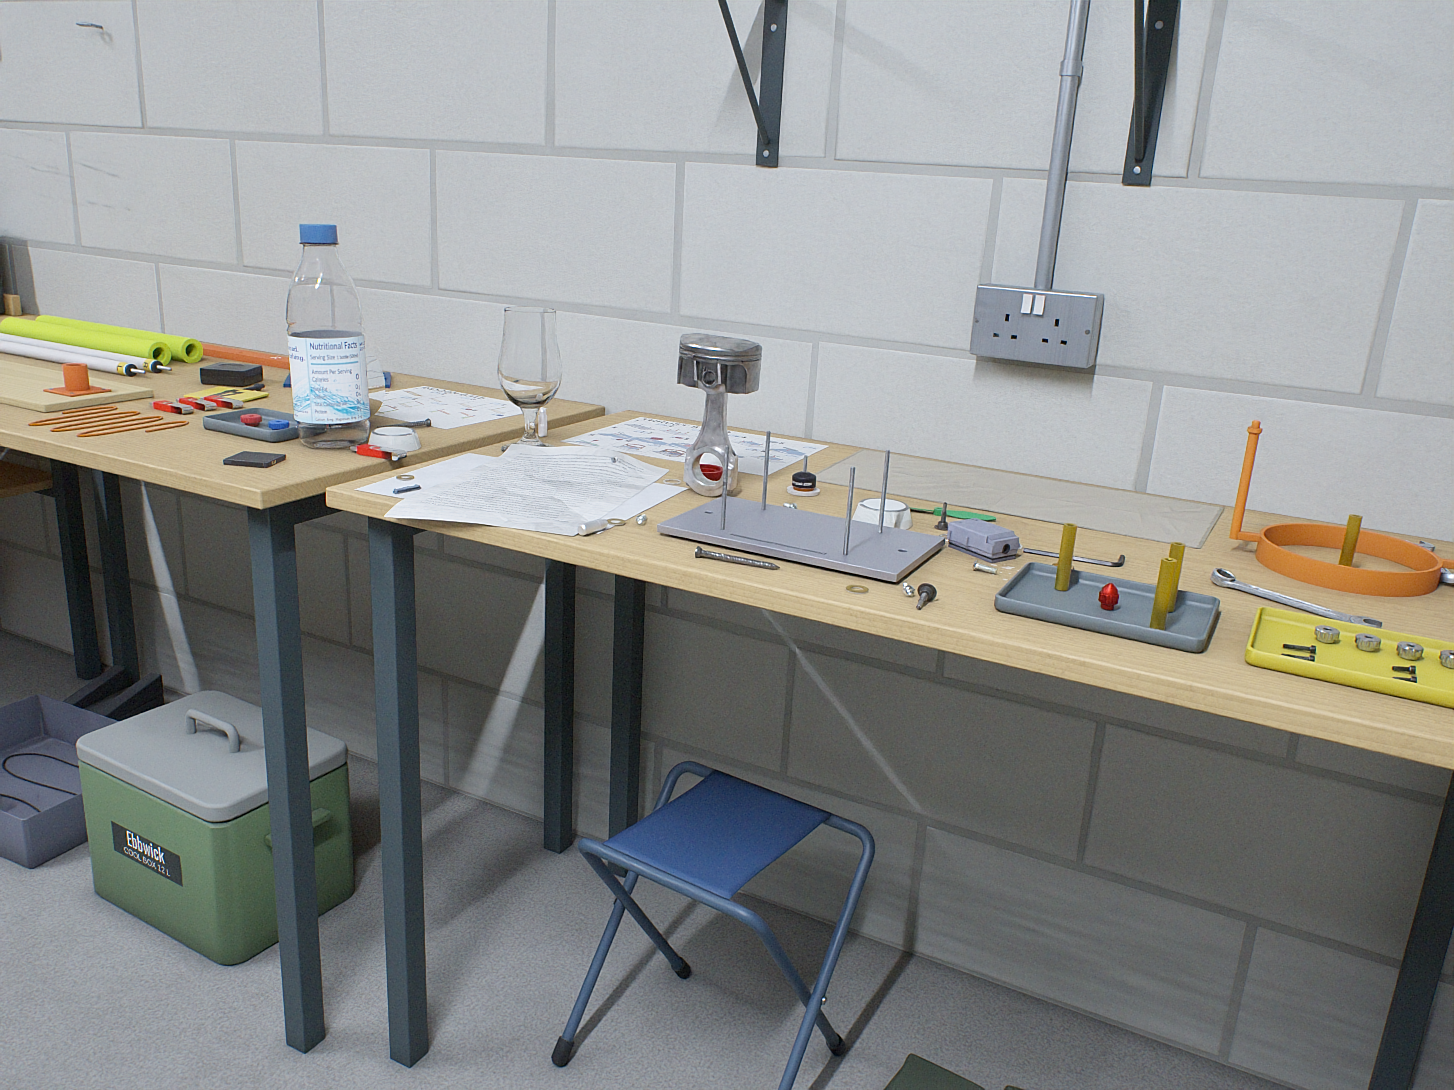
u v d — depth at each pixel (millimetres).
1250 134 1287
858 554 1083
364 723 2210
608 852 1353
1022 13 1366
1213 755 1471
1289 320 1314
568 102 1680
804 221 1556
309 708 2275
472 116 1764
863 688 1685
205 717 1718
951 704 1625
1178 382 1386
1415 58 1201
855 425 1592
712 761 1845
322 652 2218
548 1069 1487
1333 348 1300
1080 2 1315
